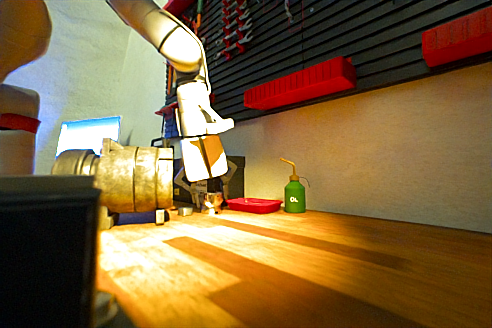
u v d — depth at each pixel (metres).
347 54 0.547
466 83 0.423
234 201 0.635
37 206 0.085
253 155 0.793
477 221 0.404
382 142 0.511
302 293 0.185
